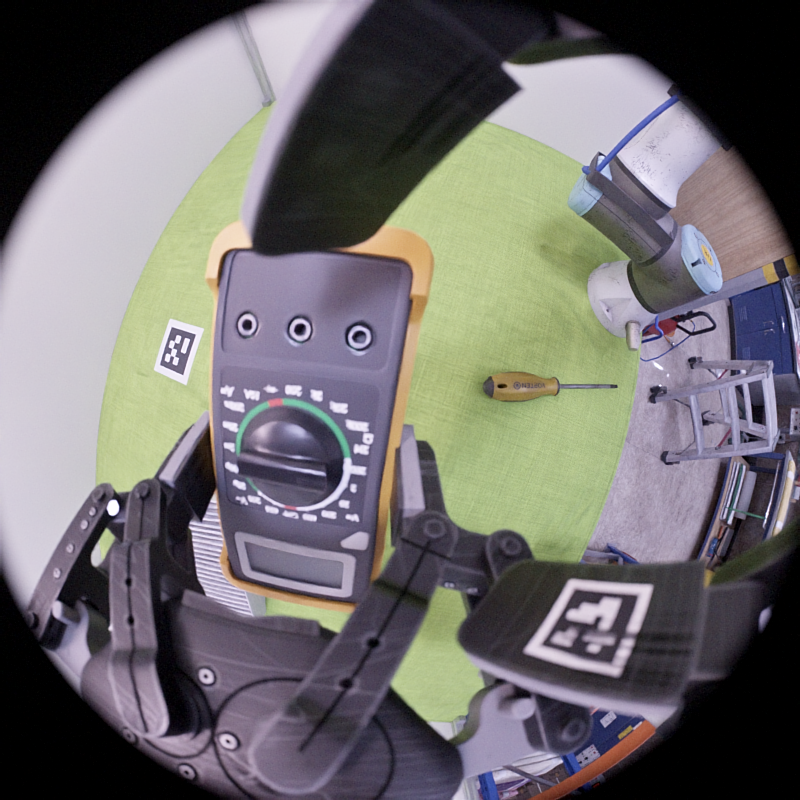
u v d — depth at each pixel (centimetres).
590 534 35.0
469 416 35.1
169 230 35.2
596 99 18.4
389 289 6.9
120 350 34.9
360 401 7.6
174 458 6.8
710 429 122.6
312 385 7.4
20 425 14.7
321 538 8.8
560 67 15.5
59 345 21.3
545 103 25.3
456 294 35.3
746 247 26.7
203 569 29.4
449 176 35.5
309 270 6.7
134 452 34.7
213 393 7.3
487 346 35.2
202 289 35.1
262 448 7.2
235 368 7.2
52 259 14.1
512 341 35.3
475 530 34.9
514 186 35.6
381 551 9.7
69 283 19.4
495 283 35.3
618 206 17.8
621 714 71.1
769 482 79.5
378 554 9.8
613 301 31.3
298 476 7.0
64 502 25.0
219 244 6.0
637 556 121.2
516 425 35.1
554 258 35.5
